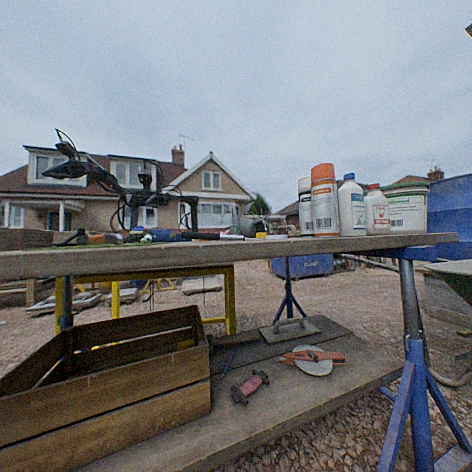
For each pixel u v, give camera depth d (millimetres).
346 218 502
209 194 8234
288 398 517
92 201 7891
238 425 448
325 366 611
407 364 499
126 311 1860
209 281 2721
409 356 500
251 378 579
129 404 470
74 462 372
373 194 573
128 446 408
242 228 832
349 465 559
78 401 381
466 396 774
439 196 1430
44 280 2254
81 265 246
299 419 471
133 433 413
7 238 330
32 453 350
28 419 351
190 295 2311
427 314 1521
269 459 577
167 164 12746
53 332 1478
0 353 1210
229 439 418
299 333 838
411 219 592
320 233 450
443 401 520
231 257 320
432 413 707
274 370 628
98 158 11209
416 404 487
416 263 4008
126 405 468
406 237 499
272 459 578
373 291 2209
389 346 1128
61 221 6495
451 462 531
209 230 8218
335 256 3596
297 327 893
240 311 1753
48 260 234
